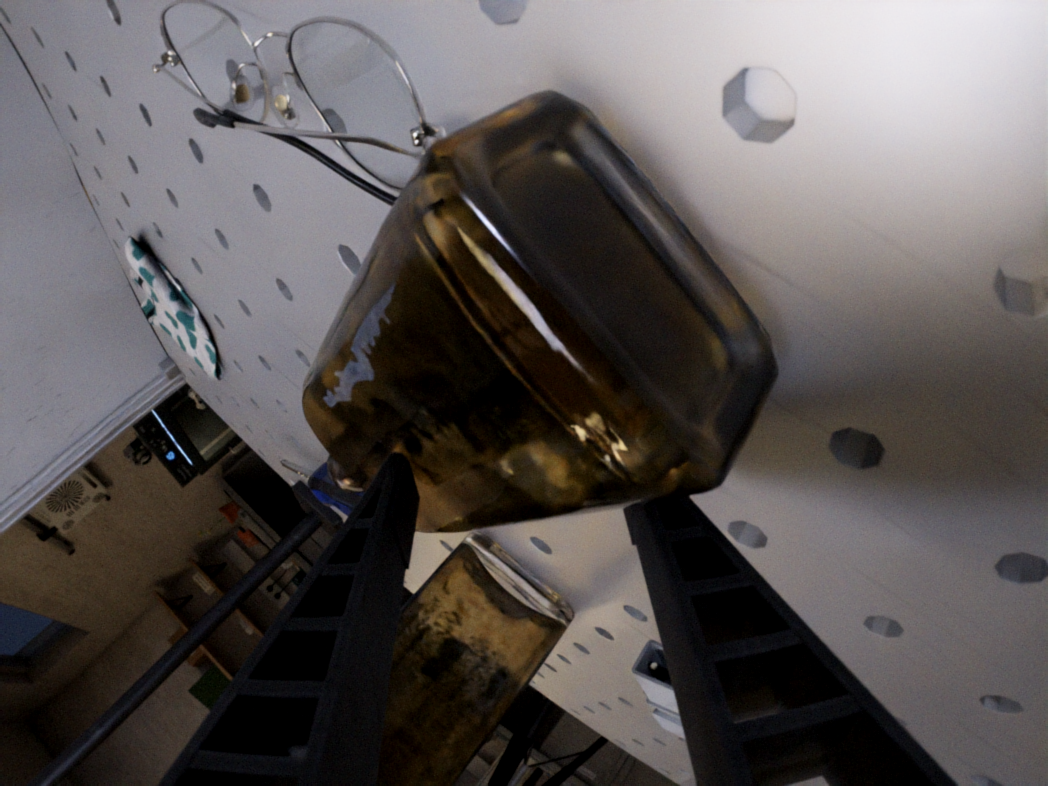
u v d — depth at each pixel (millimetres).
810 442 117
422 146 121
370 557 109
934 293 81
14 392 442
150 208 303
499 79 106
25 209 370
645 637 247
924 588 121
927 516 108
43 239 395
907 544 116
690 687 83
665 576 98
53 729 2347
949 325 82
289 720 83
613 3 83
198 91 169
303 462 453
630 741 432
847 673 72
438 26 106
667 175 99
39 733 2322
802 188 85
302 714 82
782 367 110
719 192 95
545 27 93
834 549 133
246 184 201
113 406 564
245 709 80
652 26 82
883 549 122
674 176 98
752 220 94
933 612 124
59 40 240
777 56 74
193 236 279
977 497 97
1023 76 55
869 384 99
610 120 98
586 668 343
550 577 267
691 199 99
